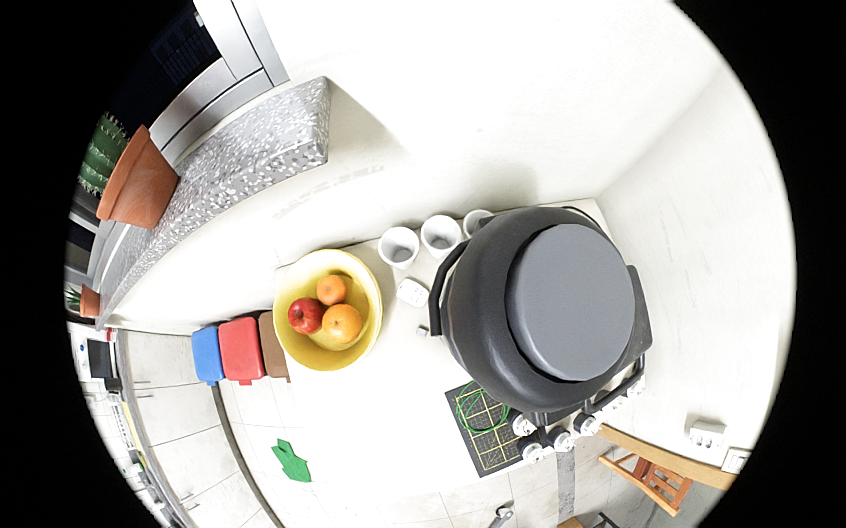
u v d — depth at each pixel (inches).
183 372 26.62
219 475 20.32
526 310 3.50
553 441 12.59
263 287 20.65
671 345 11.69
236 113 4.26
